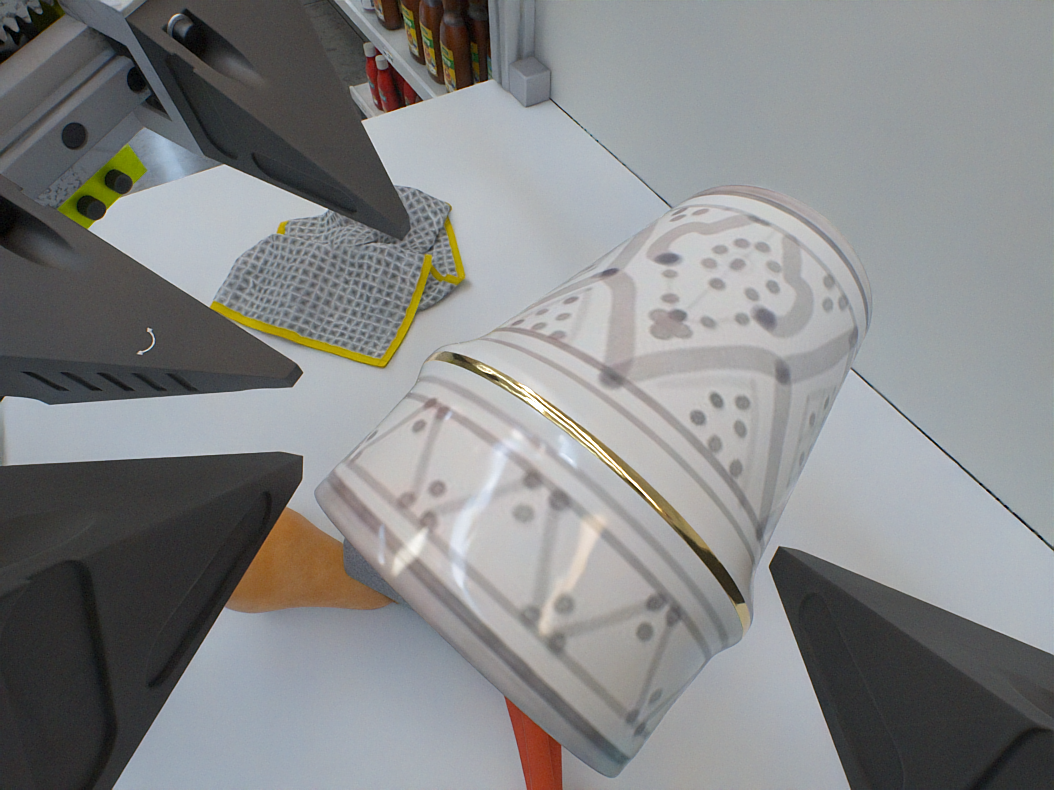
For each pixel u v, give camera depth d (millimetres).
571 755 331
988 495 421
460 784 323
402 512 82
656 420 87
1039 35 285
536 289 527
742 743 335
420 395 99
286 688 349
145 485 67
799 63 401
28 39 120
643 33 515
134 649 57
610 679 79
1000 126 316
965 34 311
